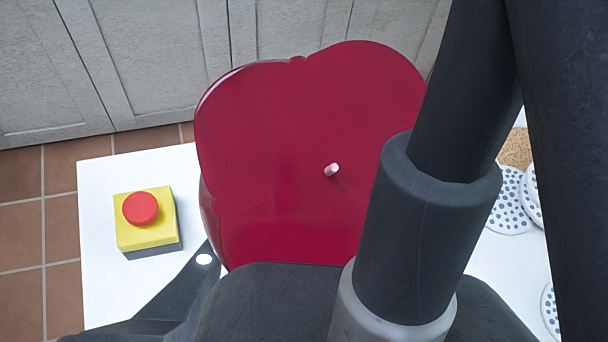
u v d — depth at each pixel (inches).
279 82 5.24
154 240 23.45
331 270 2.89
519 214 27.19
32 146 59.09
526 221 27.06
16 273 52.57
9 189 56.57
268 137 5.21
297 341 2.15
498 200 27.45
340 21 51.62
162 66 52.16
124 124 59.02
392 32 55.49
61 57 47.43
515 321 2.55
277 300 2.49
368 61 5.34
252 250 5.16
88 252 25.10
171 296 6.48
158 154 27.73
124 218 23.77
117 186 26.75
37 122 55.61
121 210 23.93
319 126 5.27
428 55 60.23
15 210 55.55
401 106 5.36
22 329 50.21
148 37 48.12
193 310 6.48
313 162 5.25
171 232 23.63
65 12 42.93
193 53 51.47
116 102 55.13
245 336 2.18
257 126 5.21
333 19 51.13
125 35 47.23
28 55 46.69
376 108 5.33
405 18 53.89
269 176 5.20
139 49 49.26
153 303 6.34
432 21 54.82
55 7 42.25
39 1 41.34
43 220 55.27
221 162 5.16
